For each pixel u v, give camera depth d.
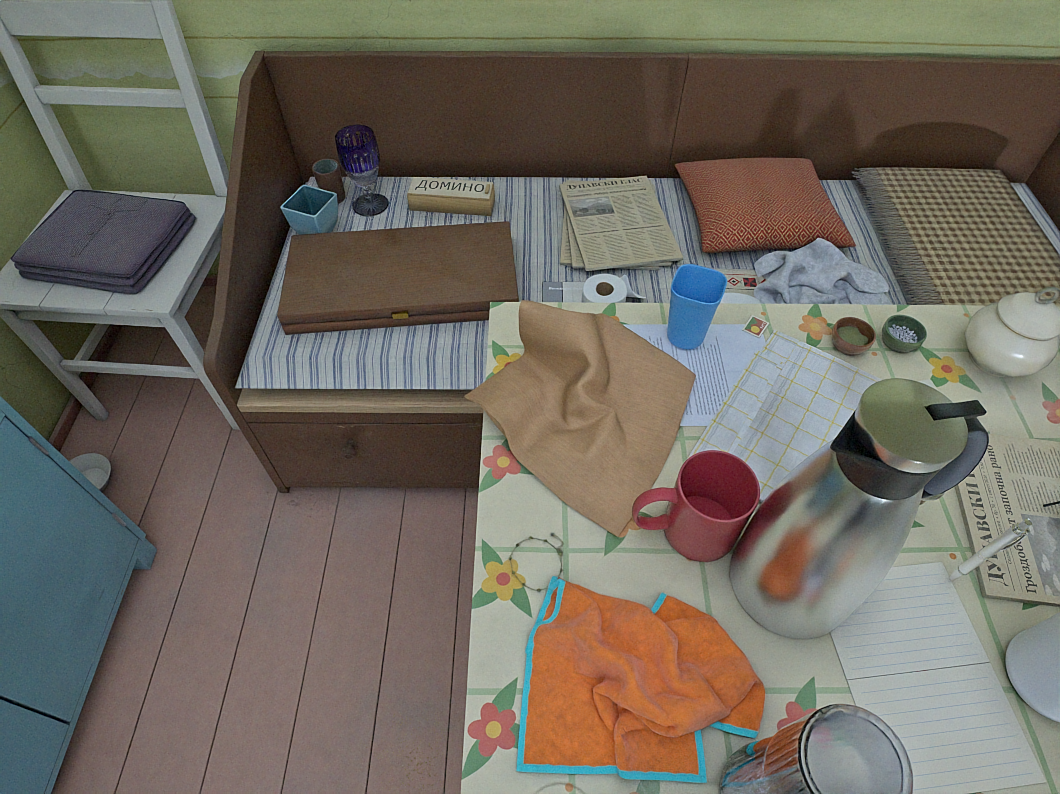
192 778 1.243
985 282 1.364
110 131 1.629
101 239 1.387
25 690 1.106
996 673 0.647
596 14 1.412
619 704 0.596
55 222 1.425
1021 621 0.678
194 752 1.269
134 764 1.256
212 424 1.723
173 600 1.446
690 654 0.650
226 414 1.659
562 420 0.822
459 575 1.489
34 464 1.129
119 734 1.286
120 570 1.369
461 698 1.332
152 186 1.758
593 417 0.802
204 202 1.556
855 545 0.526
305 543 1.529
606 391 0.834
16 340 1.546
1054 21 1.412
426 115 1.542
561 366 0.838
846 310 0.940
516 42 1.460
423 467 1.503
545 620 0.670
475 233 1.408
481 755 0.604
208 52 1.475
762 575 0.621
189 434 1.705
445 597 1.456
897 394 0.477
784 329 0.918
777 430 0.812
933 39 1.447
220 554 1.511
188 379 1.812
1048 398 0.849
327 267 1.344
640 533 0.736
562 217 1.527
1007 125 1.553
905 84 1.476
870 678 0.644
